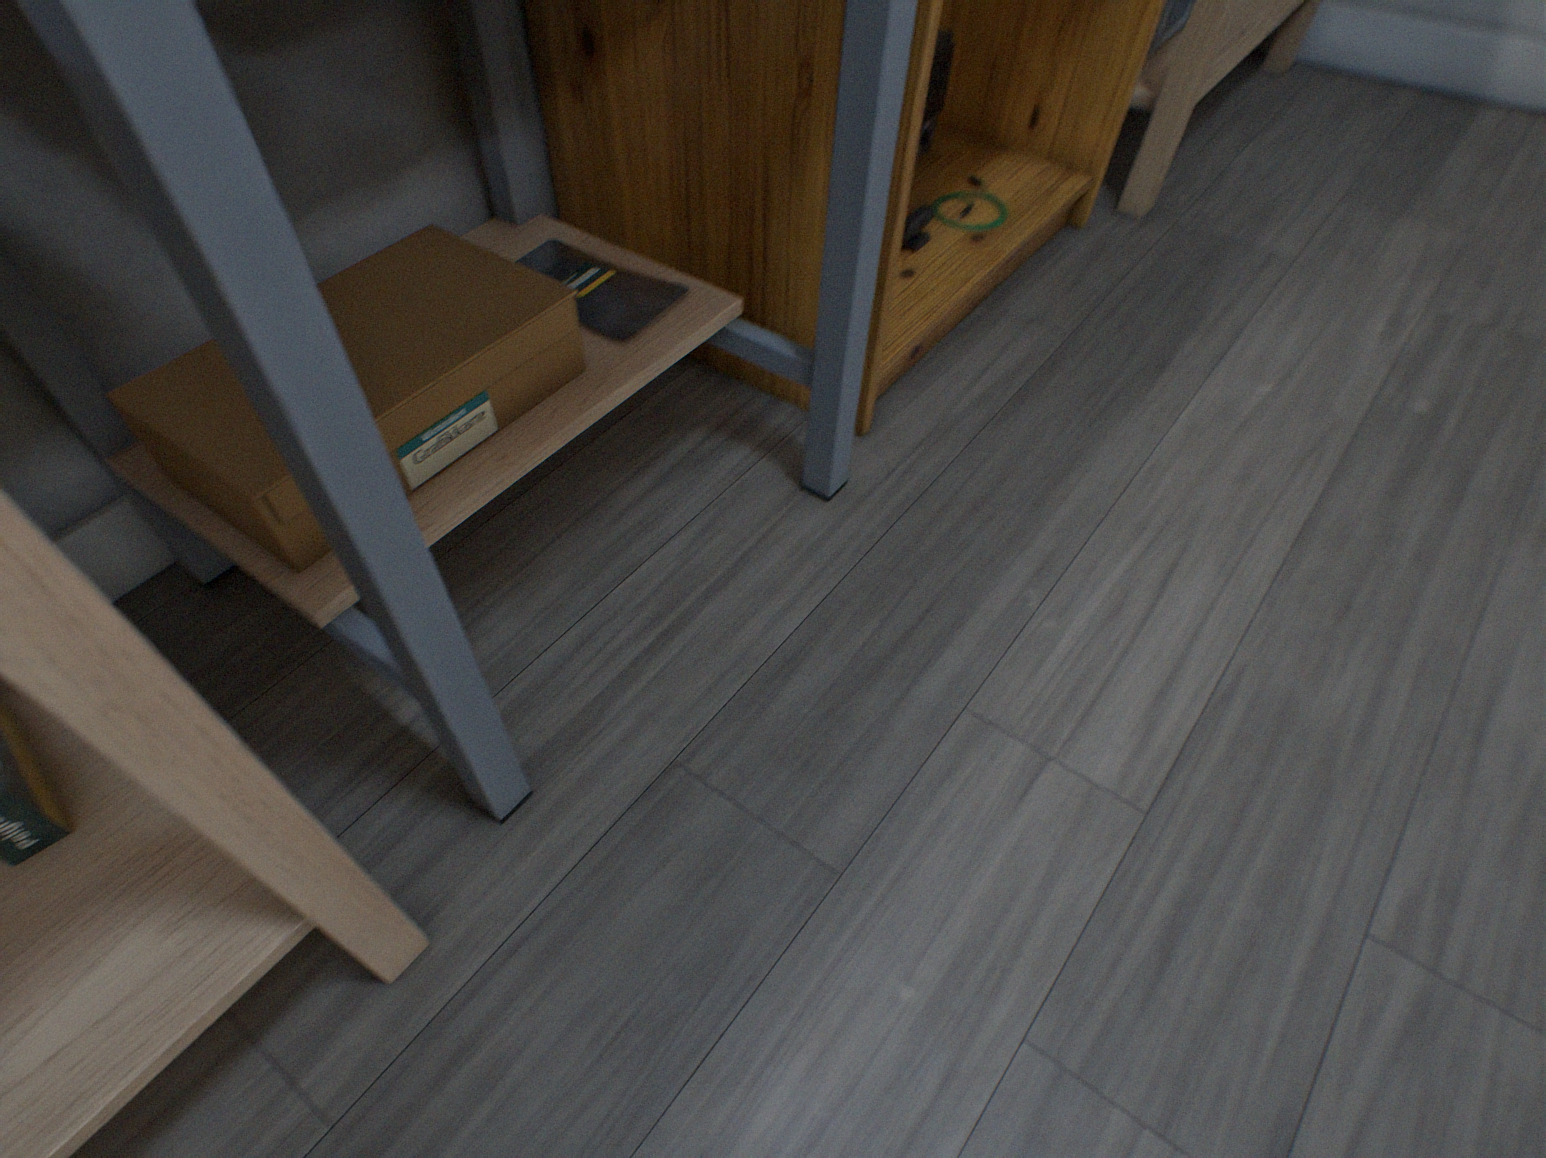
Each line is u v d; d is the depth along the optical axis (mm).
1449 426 1049
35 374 692
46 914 560
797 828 746
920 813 754
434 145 935
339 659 854
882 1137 609
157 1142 609
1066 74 1201
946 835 742
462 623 879
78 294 746
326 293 755
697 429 1052
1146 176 1297
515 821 752
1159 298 1213
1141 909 703
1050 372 1116
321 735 803
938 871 723
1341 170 1422
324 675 843
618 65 897
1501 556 925
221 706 823
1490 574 910
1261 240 1301
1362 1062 635
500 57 862
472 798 754
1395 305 1198
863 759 785
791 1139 608
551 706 820
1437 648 854
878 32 603
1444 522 955
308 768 783
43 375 690
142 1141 610
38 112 668
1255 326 1173
